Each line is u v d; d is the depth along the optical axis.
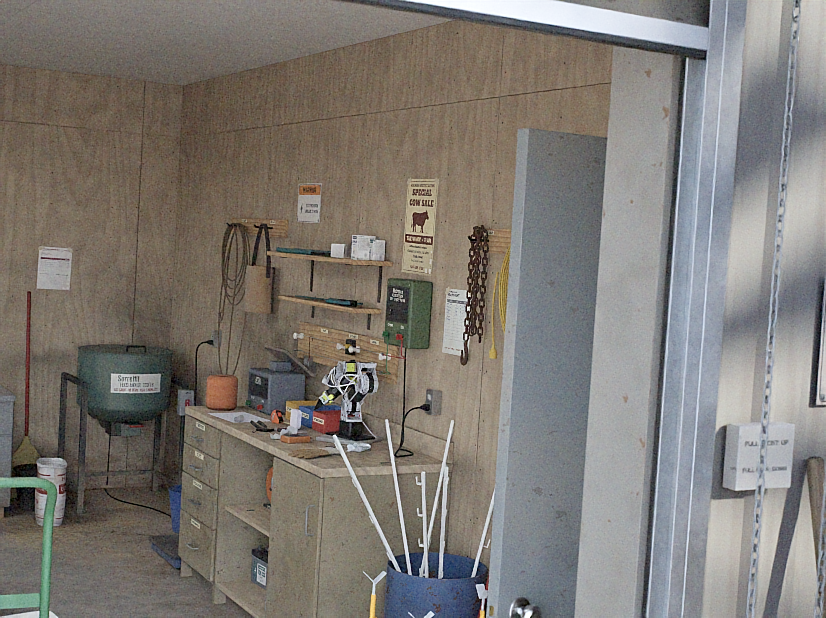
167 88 8.543
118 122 8.398
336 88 6.426
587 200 3.004
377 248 5.836
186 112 8.521
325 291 6.477
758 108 2.301
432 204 5.516
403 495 5.195
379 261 5.787
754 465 2.309
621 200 2.286
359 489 4.901
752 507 2.360
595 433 2.335
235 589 5.987
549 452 3.004
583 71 4.570
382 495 5.146
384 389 5.872
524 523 2.982
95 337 8.434
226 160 7.813
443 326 5.408
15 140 8.082
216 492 6.071
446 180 5.419
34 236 8.187
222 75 7.884
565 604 3.067
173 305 8.655
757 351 2.345
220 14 5.614
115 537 7.251
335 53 6.448
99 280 8.418
